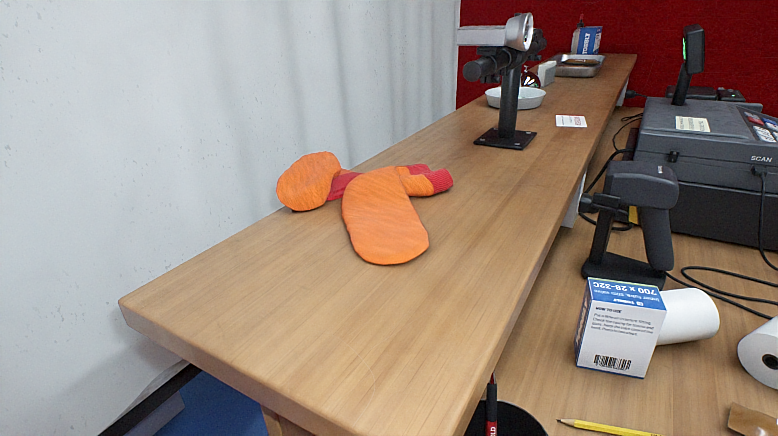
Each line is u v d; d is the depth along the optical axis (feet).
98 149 1.684
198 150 2.012
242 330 0.989
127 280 1.924
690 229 2.489
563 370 1.660
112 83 1.657
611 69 4.190
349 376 0.854
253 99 2.286
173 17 1.787
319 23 2.553
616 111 5.273
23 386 1.589
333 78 2.744
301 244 1.336
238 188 2.269
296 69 2.542
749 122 2.562
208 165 2.079
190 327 1.005
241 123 2.252
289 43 2.435
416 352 0.905
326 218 1.493
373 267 1.204
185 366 2.322
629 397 1.536
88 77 1.588
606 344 1.579
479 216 1.461
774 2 4.420
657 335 1.499
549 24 5.592
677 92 2.881
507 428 1.212
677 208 2.478
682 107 2.861
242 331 0.986
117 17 1.615
